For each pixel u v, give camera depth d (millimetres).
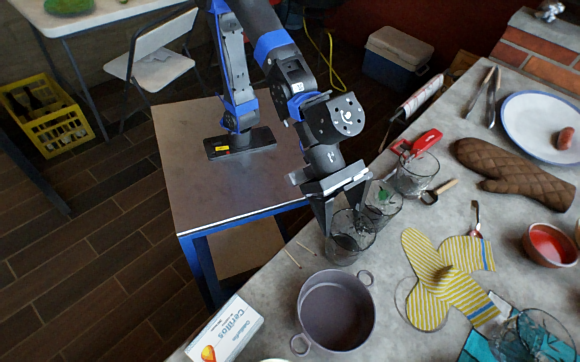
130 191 1687
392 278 591
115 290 1363
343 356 479
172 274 1433
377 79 2604
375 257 615
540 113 989
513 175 753
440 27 2362
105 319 1288
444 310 561
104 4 1457
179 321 1313
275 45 482
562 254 636
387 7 2549
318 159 504
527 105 1002
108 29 2044
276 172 782
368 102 2423
